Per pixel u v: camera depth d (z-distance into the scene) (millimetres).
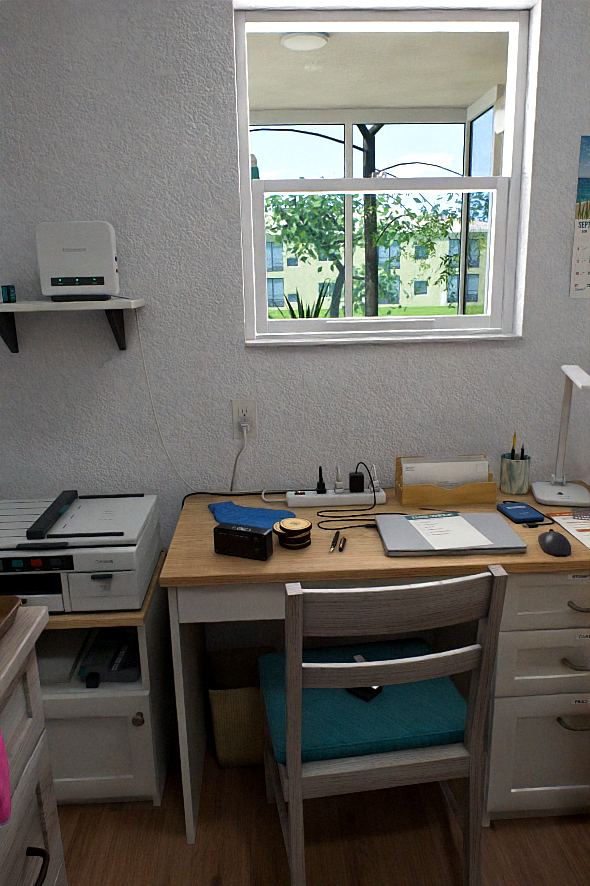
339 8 1737
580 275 1870
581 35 1721
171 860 1597
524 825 1676
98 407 1900
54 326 1839
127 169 1748
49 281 1711
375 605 1165
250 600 1478
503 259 1935
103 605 1608
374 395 1931
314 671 1221
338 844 1633
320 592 1155
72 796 1721
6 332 1765
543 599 1508
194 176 1761
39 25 1655
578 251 1853
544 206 1824
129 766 1715
